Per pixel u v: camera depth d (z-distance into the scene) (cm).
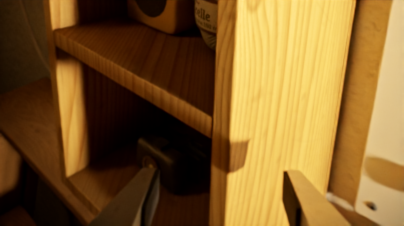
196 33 30.8
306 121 26.6
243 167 20.3
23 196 71.0
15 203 70.0
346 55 30.8
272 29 19.5
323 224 13.4
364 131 32.3
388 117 28.8
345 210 34.9
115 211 13.6
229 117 18.3
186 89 21.8
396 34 27.2
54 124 58.7
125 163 35.8
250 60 18.4
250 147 20.4
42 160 51.4
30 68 80.2
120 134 37.7
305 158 28.1
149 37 29.2
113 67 24.6
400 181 29.2
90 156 35.2
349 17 29.3
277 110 22.2
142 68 24.0
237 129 18.9
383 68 28.3
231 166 19.2
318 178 31.9
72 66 31.6
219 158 19.4
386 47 27.9
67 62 31.2
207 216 30.5
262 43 19.0
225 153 19.0
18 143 54.5
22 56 81.6
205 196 32.5
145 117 40.0
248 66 18.4
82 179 33.5
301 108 25.3
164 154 32.4
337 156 34.5
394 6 26.9
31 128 57.7
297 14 21.6
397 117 28.4
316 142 29.4
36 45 59.5
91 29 30.1
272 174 23.7
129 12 32.6
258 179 22.2
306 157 28.3
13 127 57.9
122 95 36.8
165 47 27.5
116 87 35.9
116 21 32.3
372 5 29.7
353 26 31.1
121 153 37.1
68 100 32.0
